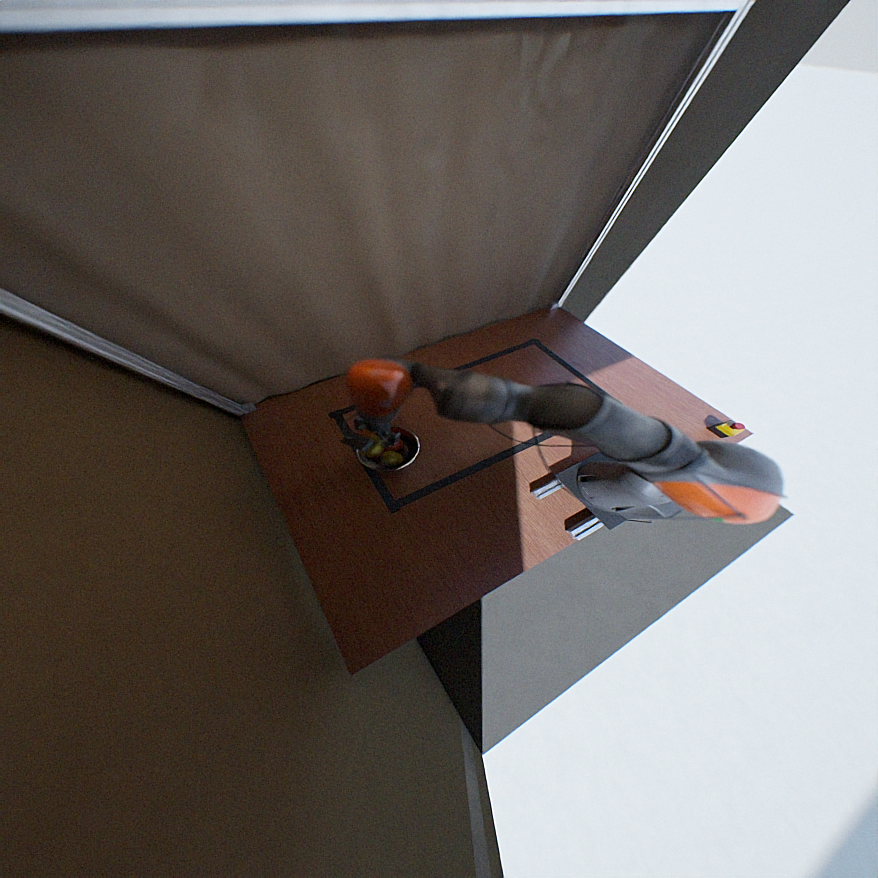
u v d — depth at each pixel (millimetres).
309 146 490
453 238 806
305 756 494
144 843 290
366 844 487
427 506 877
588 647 1282
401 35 420
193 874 305
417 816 624
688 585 1416
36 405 482
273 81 410
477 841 745
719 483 450
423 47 443
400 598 747
